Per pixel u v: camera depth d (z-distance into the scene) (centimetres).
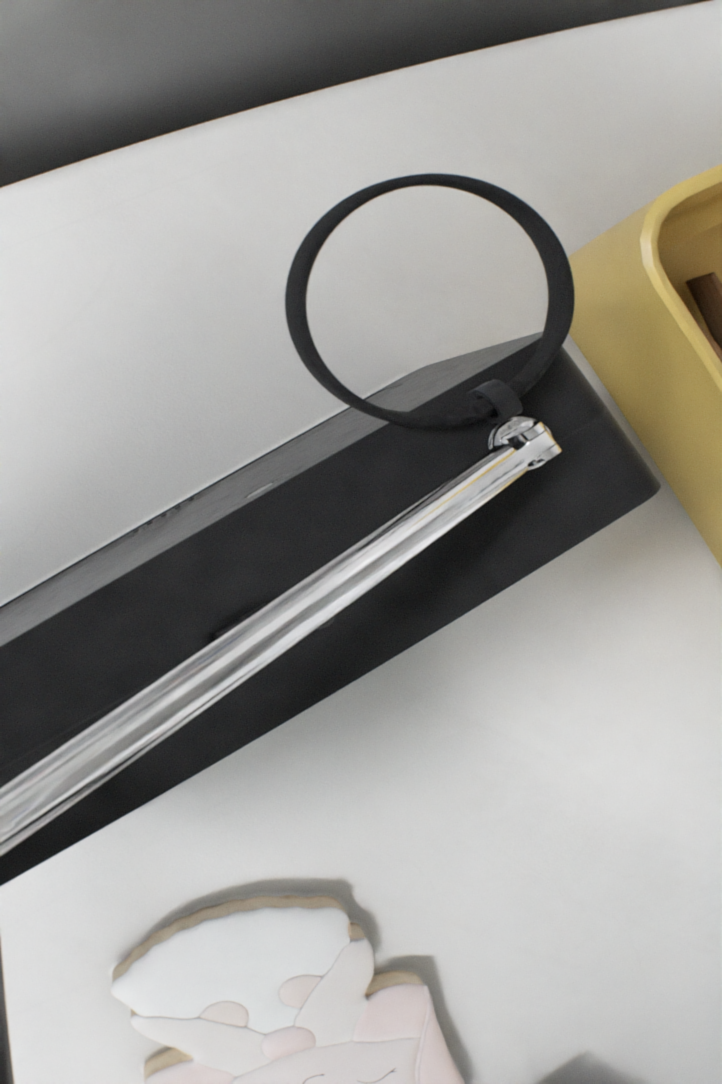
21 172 28.4
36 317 17.1
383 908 19.9
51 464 17.5
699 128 19.7
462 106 18.5
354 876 19.6
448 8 26.7
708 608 20.8
